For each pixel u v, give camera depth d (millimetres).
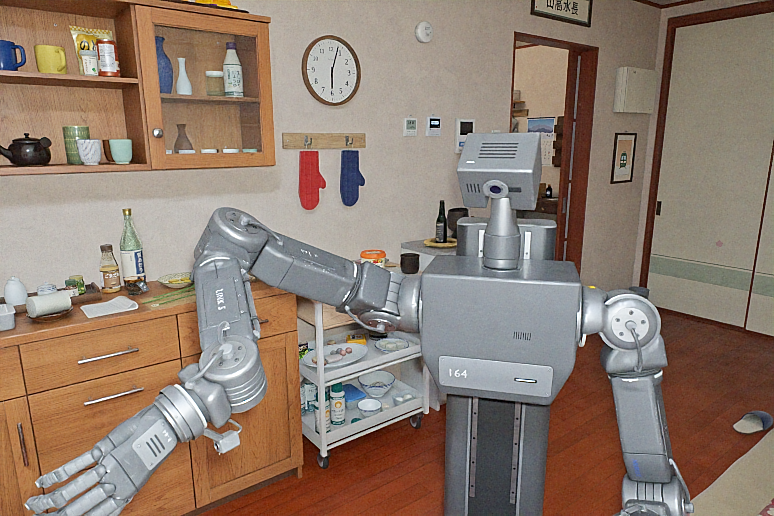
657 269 4348
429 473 2240
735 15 3629
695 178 4018
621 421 862
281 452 2115
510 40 3060
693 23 3875
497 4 2945
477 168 817
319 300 913
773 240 3642
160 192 2029
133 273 1904
